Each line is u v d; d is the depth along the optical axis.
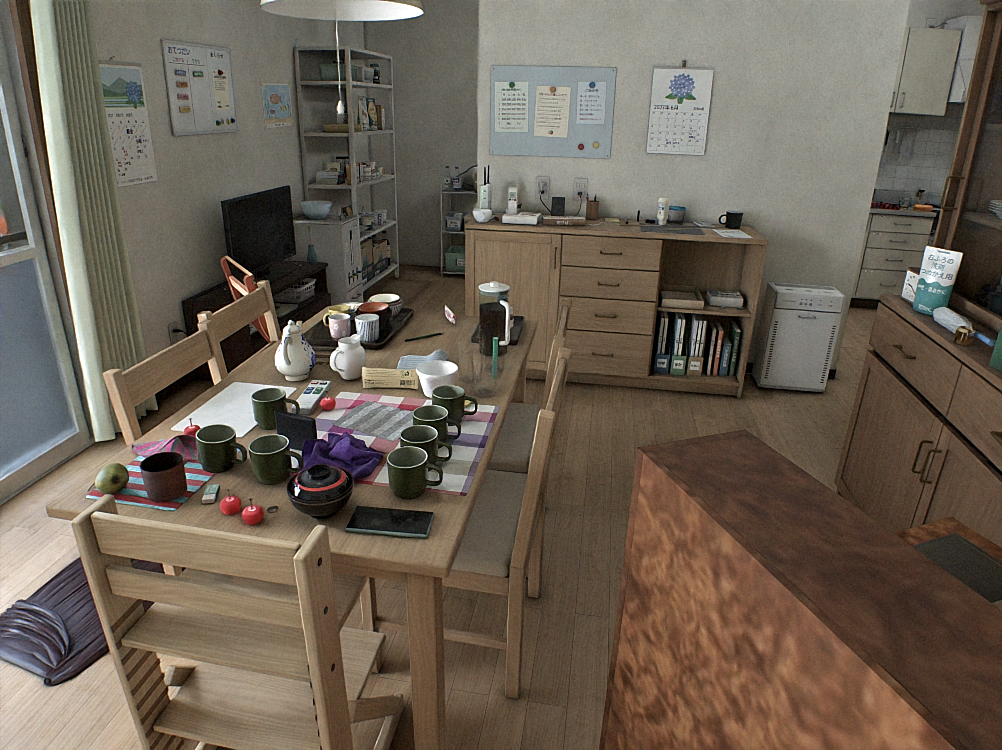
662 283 3.856
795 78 3.334
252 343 3.544
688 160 3.583
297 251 4.682
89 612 1.951
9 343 2.499
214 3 3.542
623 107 3.539
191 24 3.366
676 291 3.782
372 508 1.264
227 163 3.842
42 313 2.652
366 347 2.108
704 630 0.806
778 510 0.784
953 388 1.775
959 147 2.078
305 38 4.654
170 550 1.081
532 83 3.568
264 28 4.091
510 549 1.622
